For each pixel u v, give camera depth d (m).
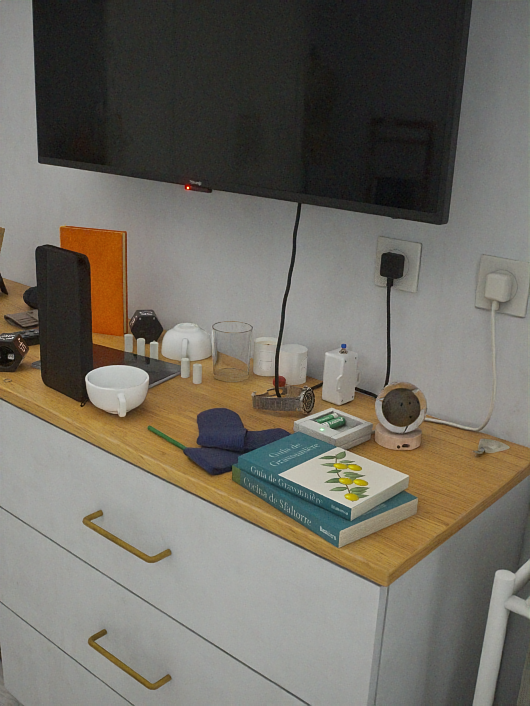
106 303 1.663
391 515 0.983
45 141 1.643
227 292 1.610
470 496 1.069
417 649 1.045
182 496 1.118
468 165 1.211
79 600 1.373
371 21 1.092
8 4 1.881
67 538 1.353
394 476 1.024
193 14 1.301
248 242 1.542
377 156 1.134
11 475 1.434
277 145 1.247
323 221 1.414
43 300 1.334
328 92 1.164
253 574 1.055
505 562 1.234
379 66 1.099
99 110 1.509
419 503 1.045
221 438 1.154
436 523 0.998
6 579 1.543
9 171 2.030
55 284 1.296
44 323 1.347
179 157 1.396
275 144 1.250
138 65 1.413
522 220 1.174
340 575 0.951
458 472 1.137
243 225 1.541
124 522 1.228
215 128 1.325
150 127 1.427
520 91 1.133
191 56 1.325
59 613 1.432
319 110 1.181
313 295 1.466
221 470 1.103
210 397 1.371
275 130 1.243
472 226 1.229
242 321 1.600
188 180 1.394
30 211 2.006
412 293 1.326
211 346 1.581
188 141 1.373
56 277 1.290
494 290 1.192
